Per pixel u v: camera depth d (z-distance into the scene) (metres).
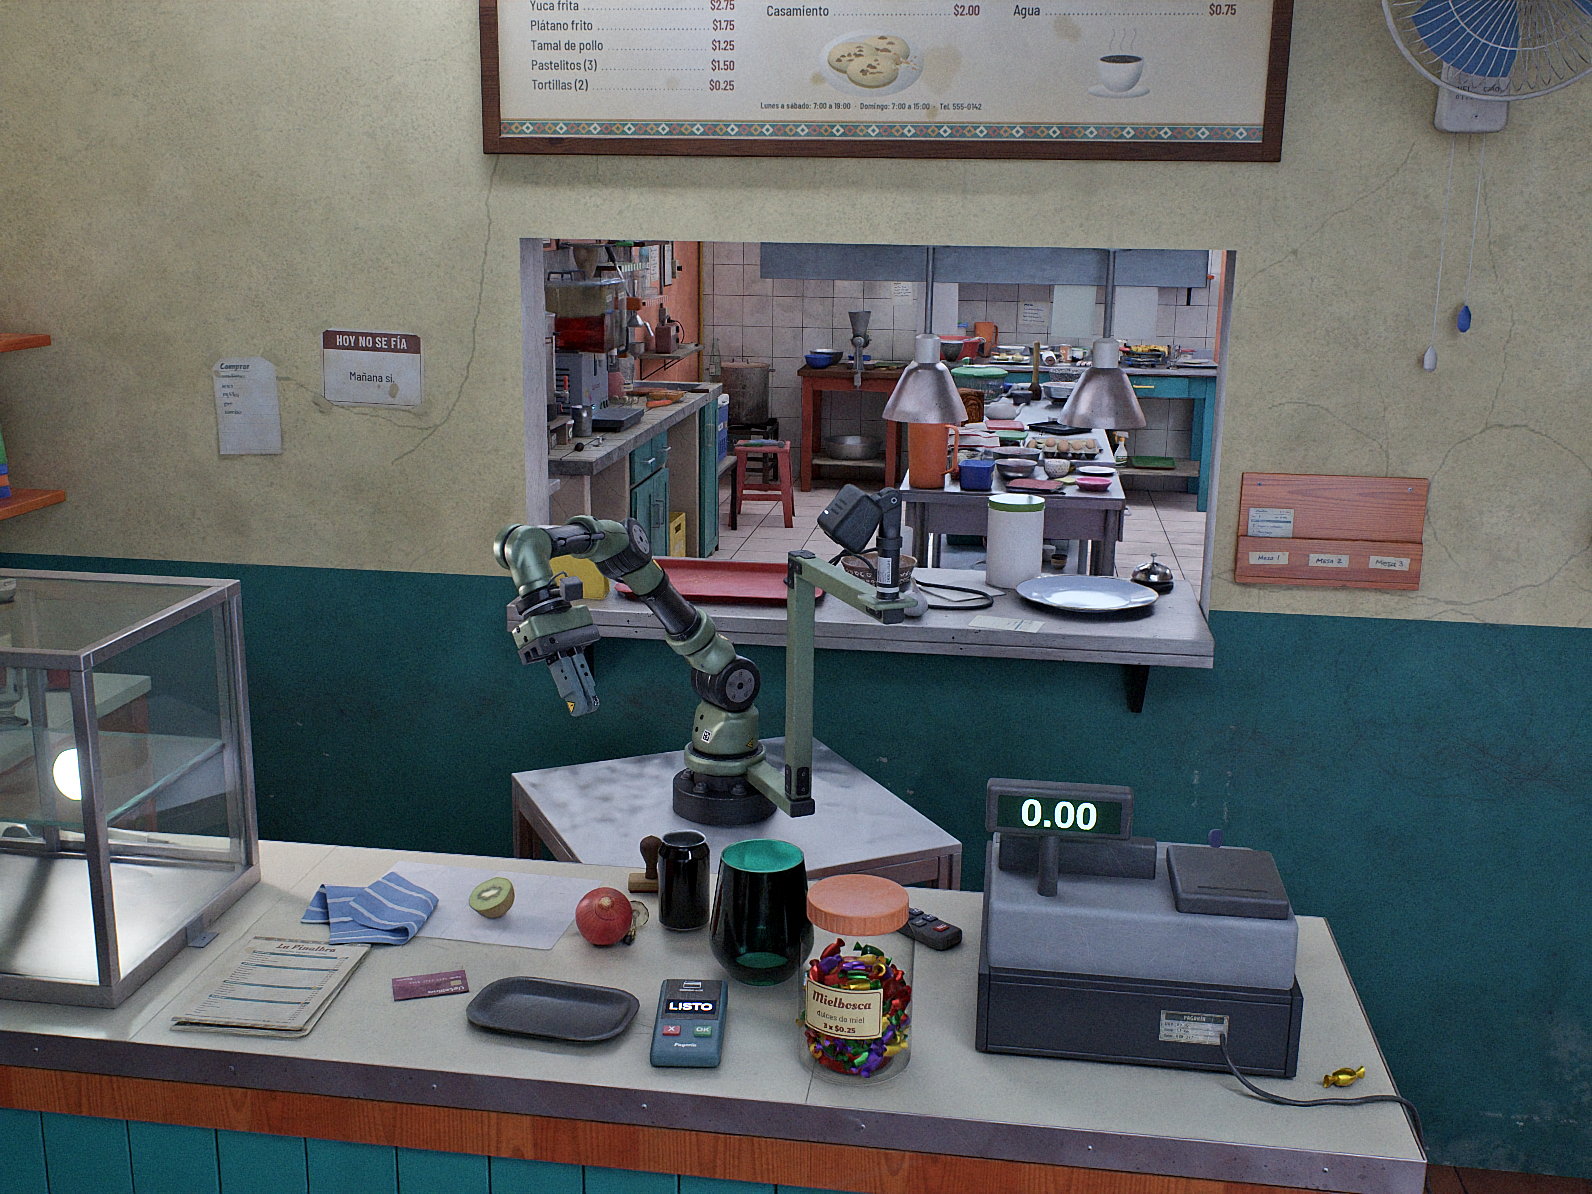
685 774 2.575
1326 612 2.912
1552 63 2.649
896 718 3.078
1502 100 2.495
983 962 1.740
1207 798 3.026
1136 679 2.899
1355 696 2.940
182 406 3.141
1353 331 2.792
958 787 3.092
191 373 3.122
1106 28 2.732
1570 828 2.939
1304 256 2.775
